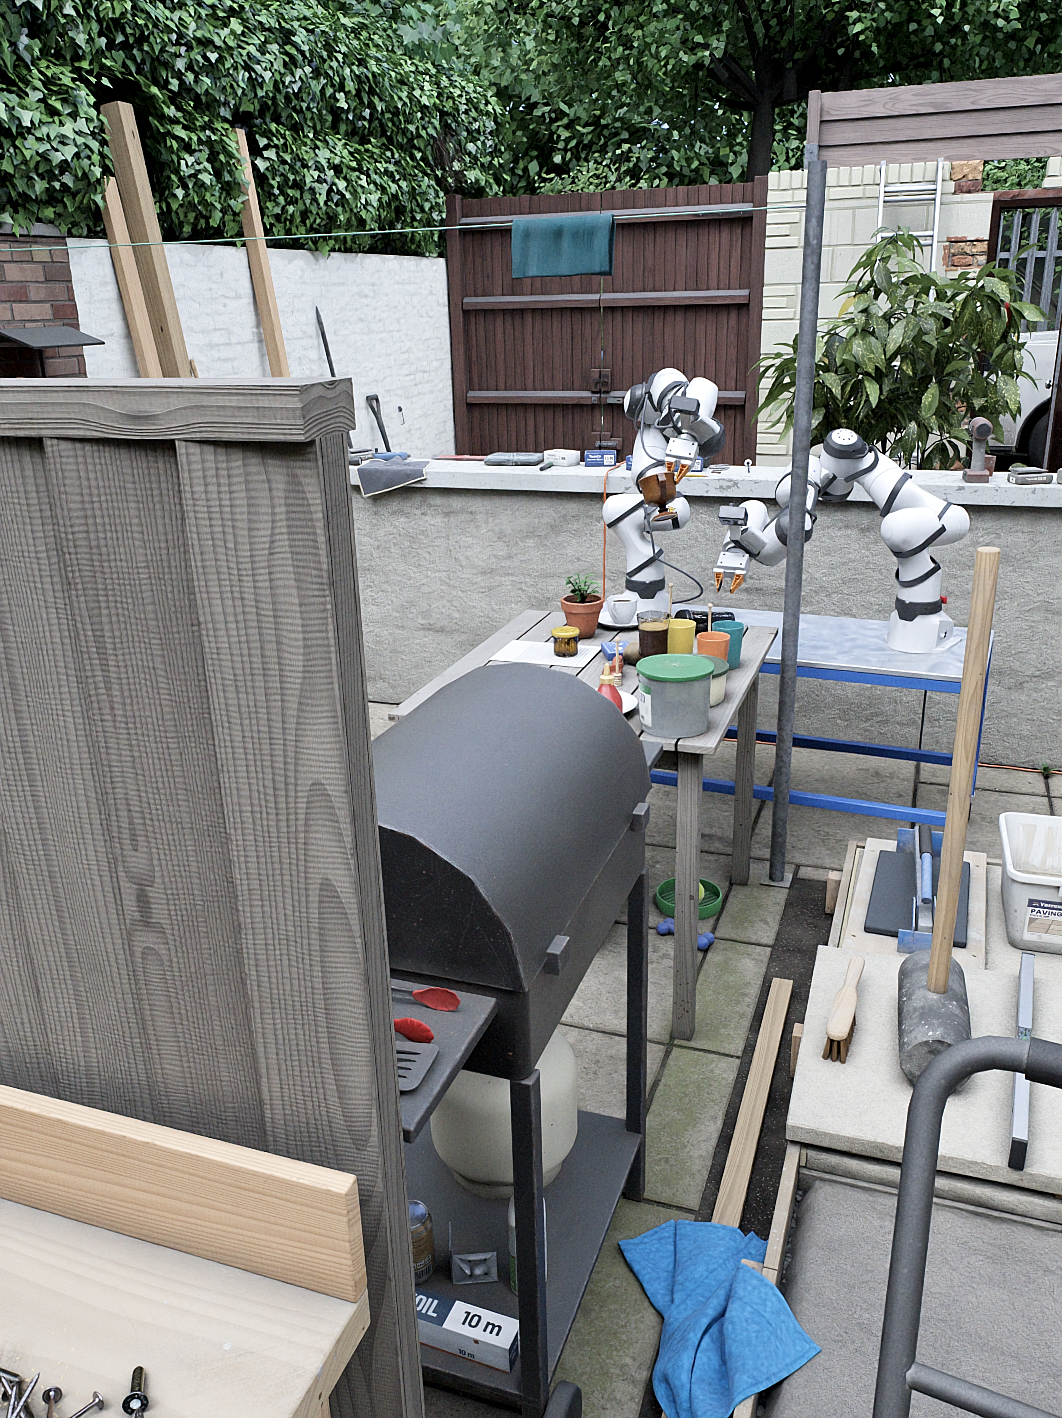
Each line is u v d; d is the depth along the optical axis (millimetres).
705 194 7574
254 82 5714
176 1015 813
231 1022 803
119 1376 743
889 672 2954
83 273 4876
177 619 699
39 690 755
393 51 7935
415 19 7909
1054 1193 1842
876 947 2517
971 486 3558
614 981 2699
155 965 802
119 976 826
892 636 3123
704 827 3460
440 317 8287
